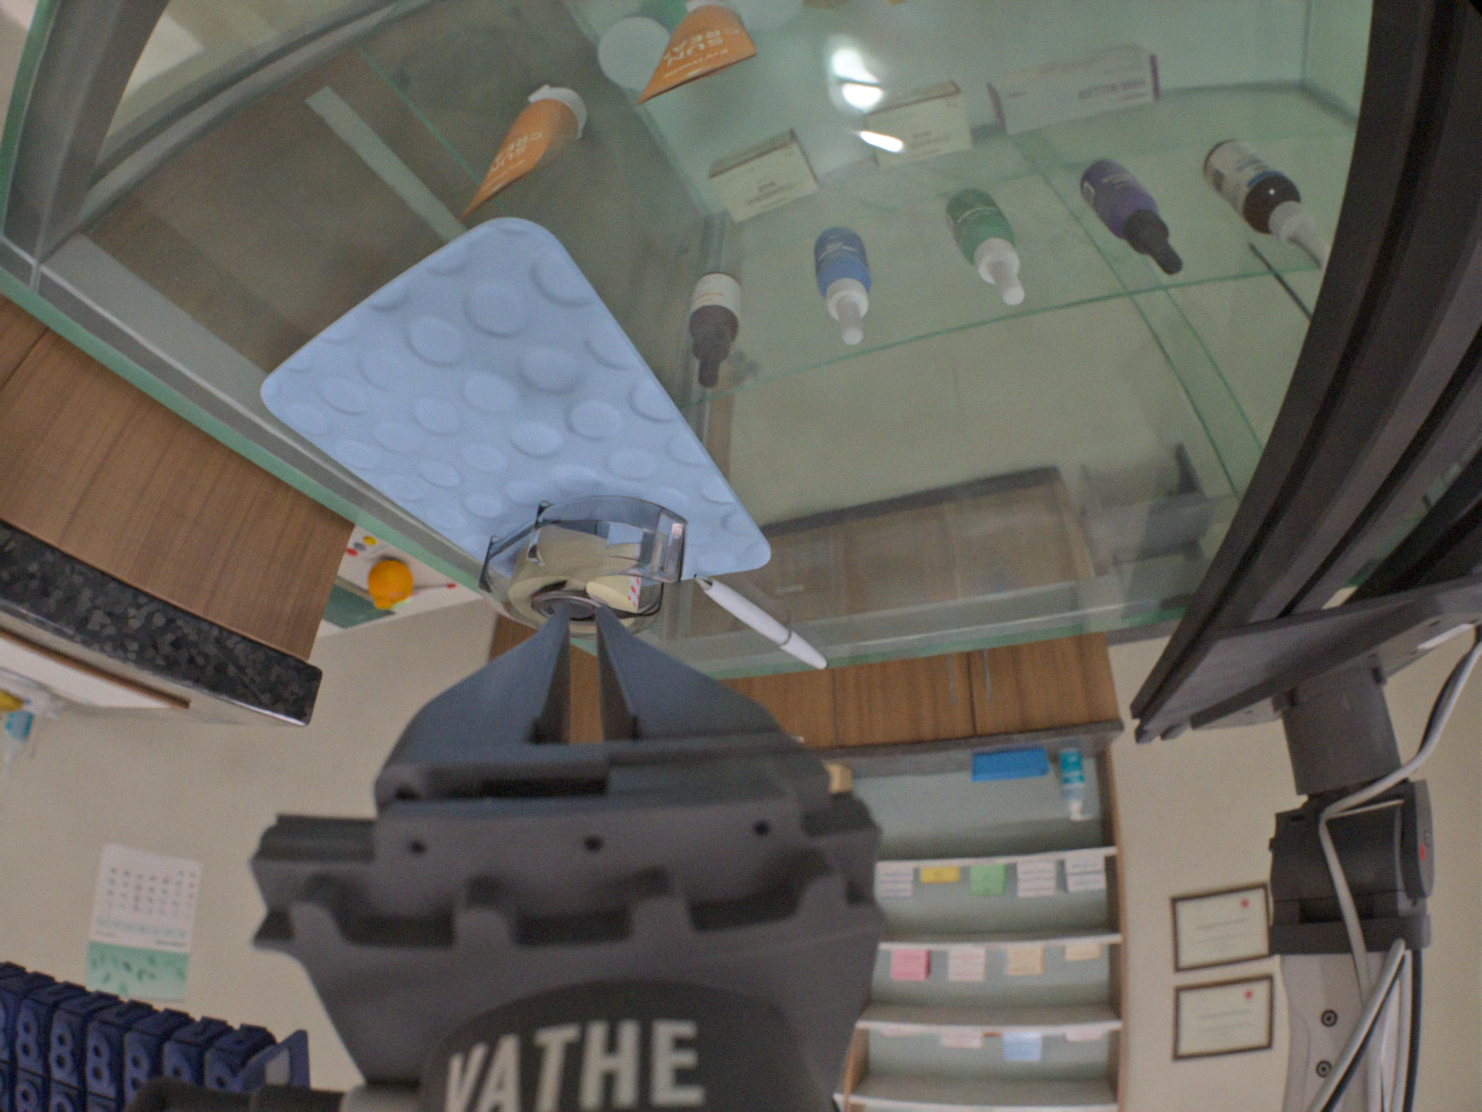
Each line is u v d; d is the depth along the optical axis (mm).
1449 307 50
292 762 1491
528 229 105
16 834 696
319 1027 1284
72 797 857
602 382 149
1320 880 167
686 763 73
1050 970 1315
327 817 59
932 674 1476
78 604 129
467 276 115
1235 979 1051
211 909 1124
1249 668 219
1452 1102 479
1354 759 179
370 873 53
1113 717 1207
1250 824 1216
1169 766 1412
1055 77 313
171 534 165
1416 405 72
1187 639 266
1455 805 857
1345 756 183
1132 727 1516
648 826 60
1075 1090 1056
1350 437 95
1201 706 286
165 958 952
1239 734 1335
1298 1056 136
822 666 342
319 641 1661
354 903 53
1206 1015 1043
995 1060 1258
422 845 56
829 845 68
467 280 116
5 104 386
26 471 112
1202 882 1224
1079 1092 1039
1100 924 1308
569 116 227
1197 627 249
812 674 1638
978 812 1625
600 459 180
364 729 1762
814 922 63
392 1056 53
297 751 1515
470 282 117
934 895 1573
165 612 161
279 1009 1193
